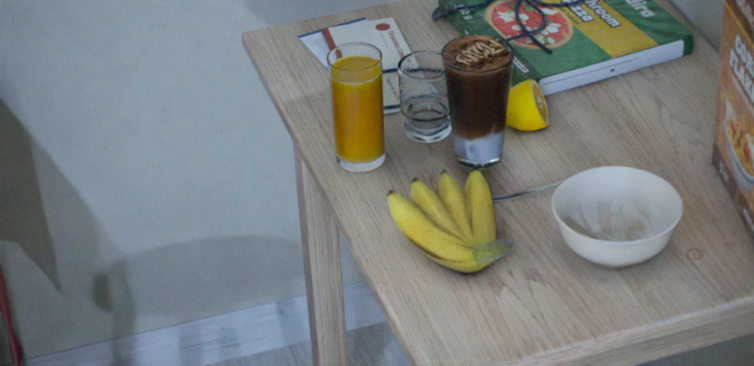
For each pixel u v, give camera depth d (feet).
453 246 6.318
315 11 8.797
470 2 7.870
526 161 6.979
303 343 9.908
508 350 6.024
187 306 9.574
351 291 9.850
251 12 8.681
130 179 8.996
